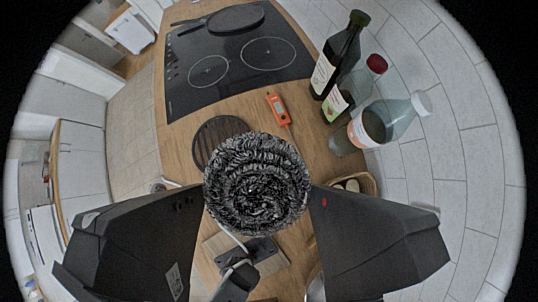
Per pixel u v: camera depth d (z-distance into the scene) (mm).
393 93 182
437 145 131
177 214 68
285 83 366
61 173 610
